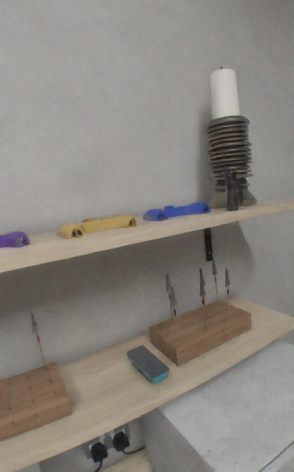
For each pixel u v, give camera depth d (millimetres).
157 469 717
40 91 606
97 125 683
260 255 1048
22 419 467
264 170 1013
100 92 677
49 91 616
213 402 605
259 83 962
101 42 662
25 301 638
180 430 538
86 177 683
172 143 799
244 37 907
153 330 727
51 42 603
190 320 757
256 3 927
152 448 716
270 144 1018
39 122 614
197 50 811
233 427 525
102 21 656
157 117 765
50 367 604
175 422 561
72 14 617
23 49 575
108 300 746
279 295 1141
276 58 1002
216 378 686
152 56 738
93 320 730
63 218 665
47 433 469
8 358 629
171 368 634
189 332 695
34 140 613
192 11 788
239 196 634
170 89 777
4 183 591
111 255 738
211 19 827
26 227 624
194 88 819
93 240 440
